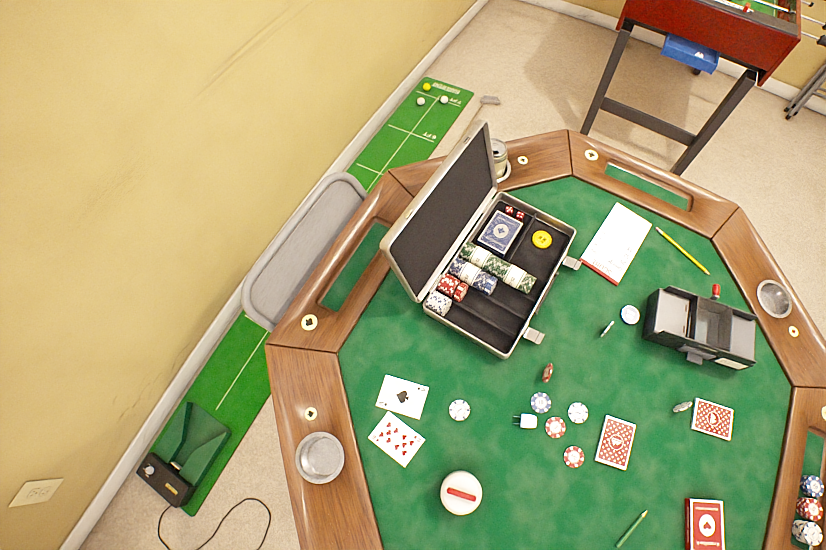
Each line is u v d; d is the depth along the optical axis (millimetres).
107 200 898
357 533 631
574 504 646
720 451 666
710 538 590
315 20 1271
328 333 784
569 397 726
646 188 926
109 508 1292
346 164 1914
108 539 1246
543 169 936
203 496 1310
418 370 758
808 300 1551
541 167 939
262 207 1505
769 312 765
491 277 785
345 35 1455
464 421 716
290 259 896
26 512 995
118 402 1192
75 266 885
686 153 1650
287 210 1667
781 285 790
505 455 688
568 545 618
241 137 1238
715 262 832
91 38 700
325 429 707
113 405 1175
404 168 948
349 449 691
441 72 2195
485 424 712
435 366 761
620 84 2137
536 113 2038
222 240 1376
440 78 2173
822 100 1986
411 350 775
